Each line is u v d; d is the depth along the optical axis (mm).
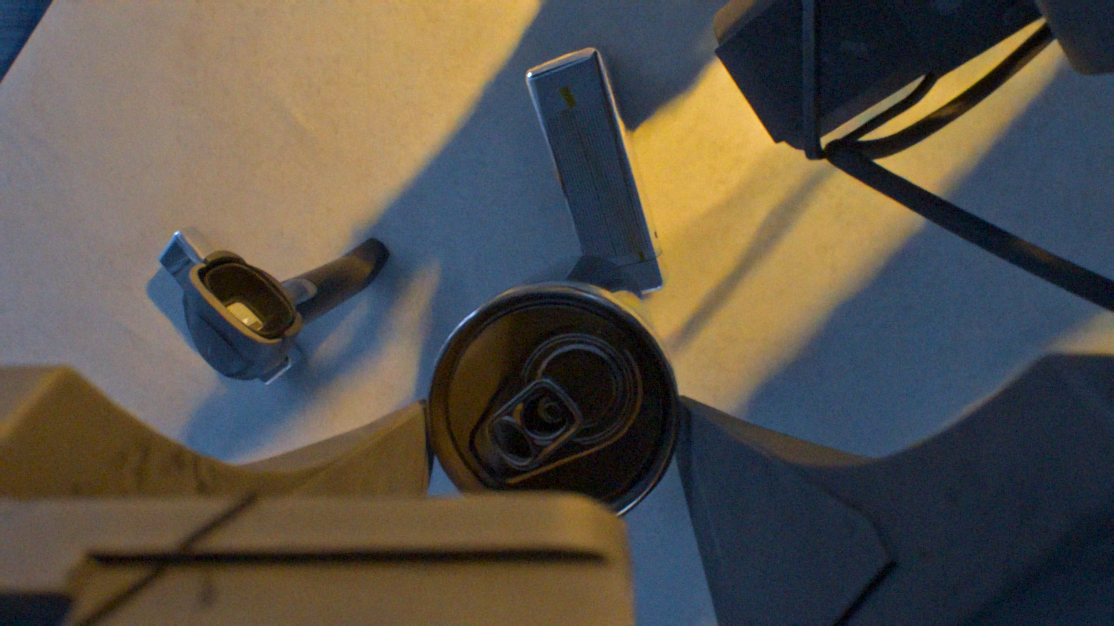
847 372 392
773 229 370
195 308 335
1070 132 300
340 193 476
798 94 171
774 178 358
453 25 389
